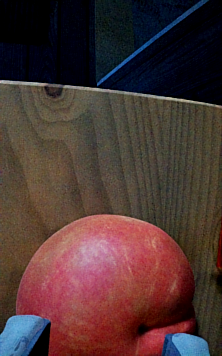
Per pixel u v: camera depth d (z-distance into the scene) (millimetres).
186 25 633
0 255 149
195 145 202
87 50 1175
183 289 107
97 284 97
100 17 1183
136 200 182
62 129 164
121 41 1219
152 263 104
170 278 104
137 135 183
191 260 198
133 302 97
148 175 186
